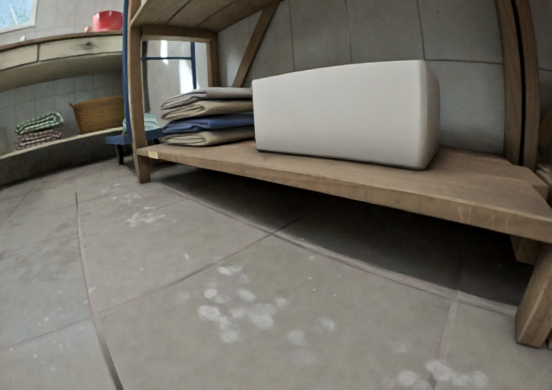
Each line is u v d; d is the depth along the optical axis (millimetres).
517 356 101
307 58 679
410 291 235
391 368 152
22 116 1335
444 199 170
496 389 88
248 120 644
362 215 453
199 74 1120
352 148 310
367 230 393
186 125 671
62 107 1609
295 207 523
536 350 91
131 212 548
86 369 149
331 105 318
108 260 338
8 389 88
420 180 218
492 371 105
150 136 956
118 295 260
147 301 255
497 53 303
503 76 308
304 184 284
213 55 954
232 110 614
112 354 173
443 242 315
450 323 174
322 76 317
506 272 205
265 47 786
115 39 1384
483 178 206
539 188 161
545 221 98
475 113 381
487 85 343
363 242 357
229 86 974
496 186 177
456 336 157
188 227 457
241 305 253
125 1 755
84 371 146
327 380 155
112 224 479
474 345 138
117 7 1754
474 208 150
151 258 350
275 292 271
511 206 129
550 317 85
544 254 109
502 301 167
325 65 642
